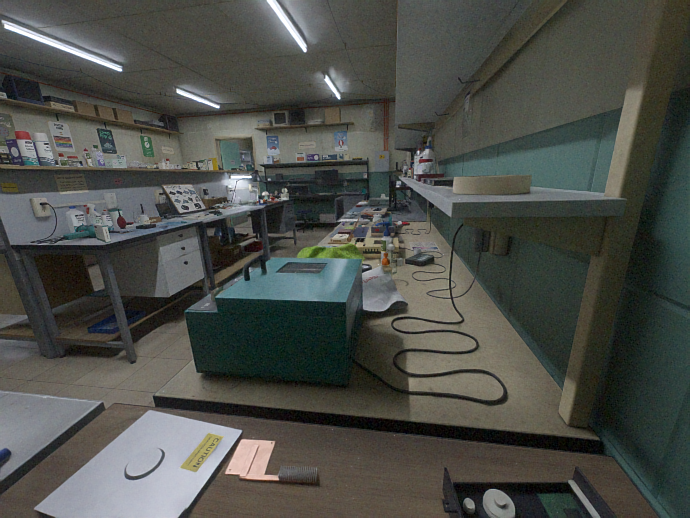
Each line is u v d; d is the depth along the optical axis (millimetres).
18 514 306
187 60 3685
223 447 368
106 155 5053
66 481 332
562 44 475
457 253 1233
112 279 1741
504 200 315
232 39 3173
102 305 2424
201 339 485
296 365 470
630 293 333
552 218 330
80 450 378
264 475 335
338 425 427
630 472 331
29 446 386
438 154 1782
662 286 293
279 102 5883
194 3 2507
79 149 4617
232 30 2982
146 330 2317
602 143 380
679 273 276
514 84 663
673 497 279
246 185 4549
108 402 1567
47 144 1849
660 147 297
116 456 361
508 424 395
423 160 1295
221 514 300
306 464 349
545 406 423
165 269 2142
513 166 662
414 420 407
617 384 350
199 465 346
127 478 333
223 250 3657
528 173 588
